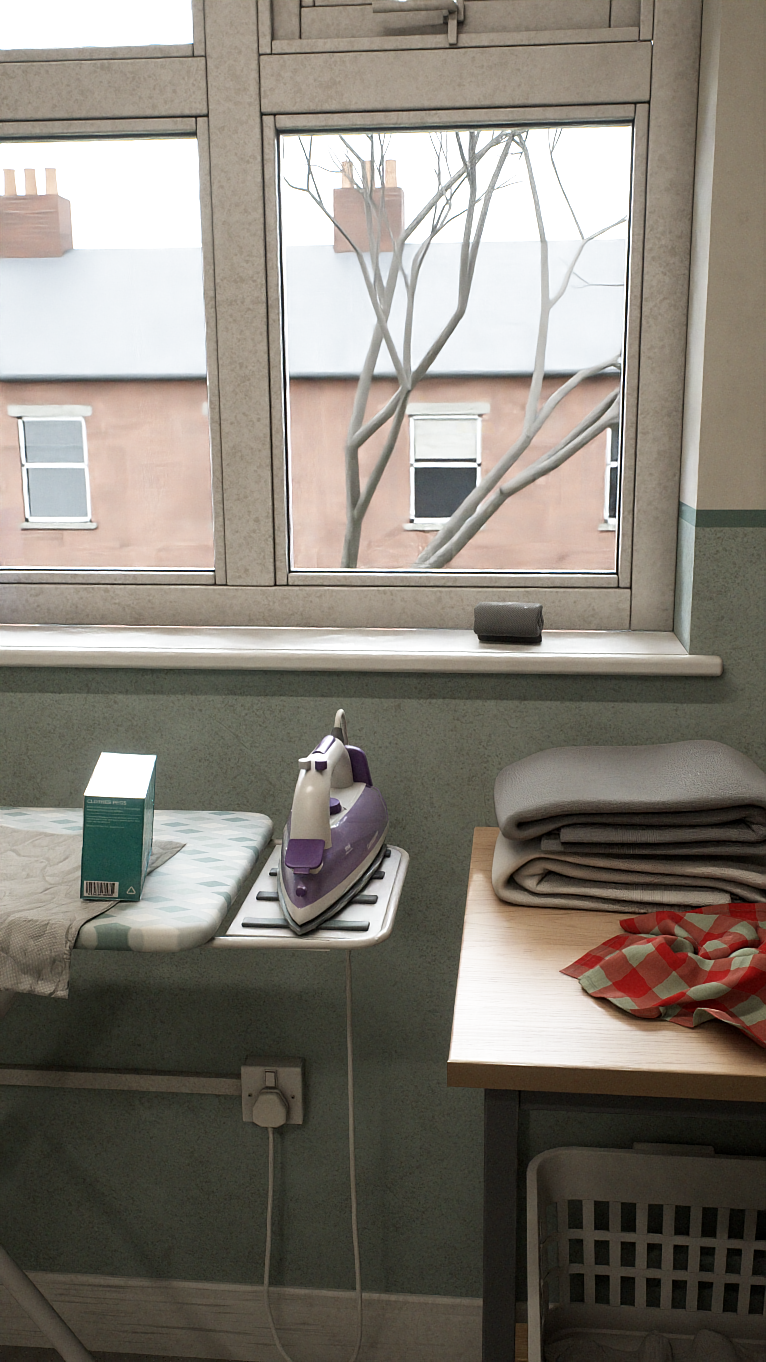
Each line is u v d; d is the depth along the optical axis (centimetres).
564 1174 165.4
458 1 155.8
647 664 152.9
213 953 170.3
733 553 151.3
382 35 158.5
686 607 157.8
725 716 155.9
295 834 124.3
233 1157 177.1
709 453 149.0
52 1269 184.3
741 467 149.0
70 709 164.3
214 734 163.2
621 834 129.6
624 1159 164.5
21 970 118.5
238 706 162.0
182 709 162.8
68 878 129.4
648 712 156.8
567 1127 170.9
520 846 134.8
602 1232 166.6
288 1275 180.6
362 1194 176.4
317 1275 180.1
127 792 122.1
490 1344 111.2
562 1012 110.2
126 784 124.4
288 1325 180.7
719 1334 162.0
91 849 121.4
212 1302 181.4
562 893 132.8
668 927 121.0
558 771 139.9
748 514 150.1
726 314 145.3
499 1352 111.3
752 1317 166.7
